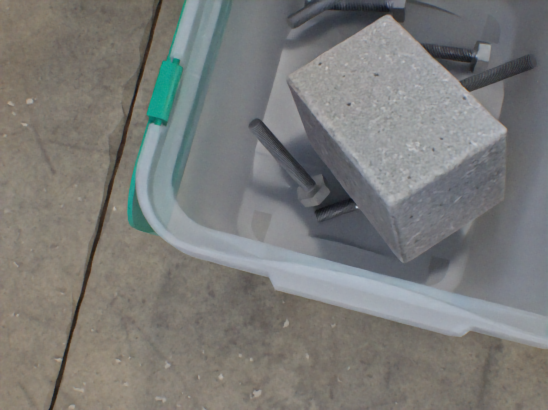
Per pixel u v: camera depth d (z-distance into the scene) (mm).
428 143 698
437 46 902
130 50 945
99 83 938
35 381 875
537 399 869
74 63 942
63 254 900
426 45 902
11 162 920
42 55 944
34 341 883
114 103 933
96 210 910
